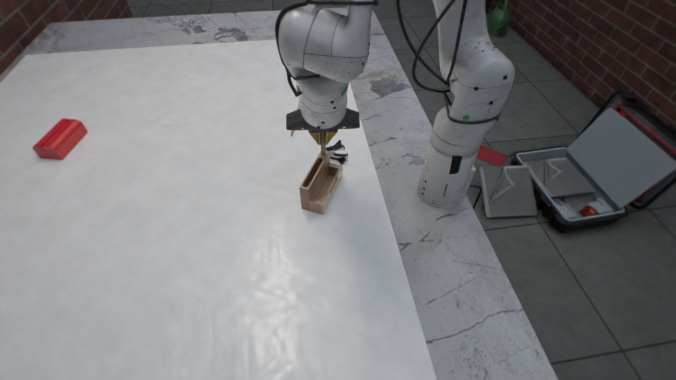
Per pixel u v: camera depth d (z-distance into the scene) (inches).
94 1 74.90
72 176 31.67
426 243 27.26
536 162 73.81
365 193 30.59
